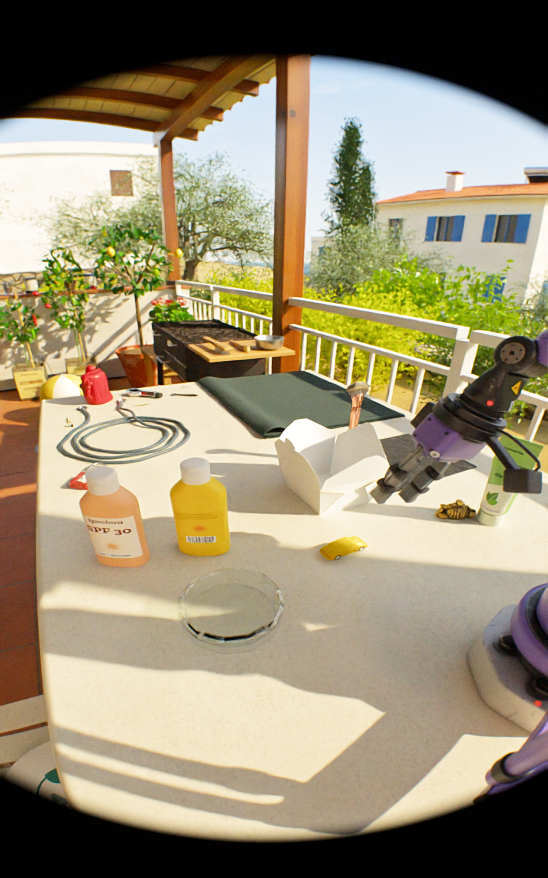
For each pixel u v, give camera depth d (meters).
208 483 0.466
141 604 0.447
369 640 0.405
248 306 4.262
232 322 3.972
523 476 0.323
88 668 0.368
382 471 0.597
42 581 0.475
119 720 0.320
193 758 0.292
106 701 0.336
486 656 0.339
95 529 0.466
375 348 1.328
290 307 1.763
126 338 3.460
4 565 1.383
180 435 0.882
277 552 0.533
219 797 0.261
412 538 0.561
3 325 2.746
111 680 0.357
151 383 3.045
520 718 0.302
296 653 0.391
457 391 1.070
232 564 0.511
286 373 1.342
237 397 1.065
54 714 0.321
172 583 0.479
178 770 0.281
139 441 0.852
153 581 0.481
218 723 0.322
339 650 0.394
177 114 2.314
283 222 1.559
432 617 0.431
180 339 1.612
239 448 0.824
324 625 0.424
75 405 1.058
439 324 1.057
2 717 0.526
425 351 3.608
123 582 0.479
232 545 0.545
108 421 0.939
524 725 0.301
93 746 0.296
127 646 0.394
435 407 0.389
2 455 2.187
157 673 0.367
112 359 3.505
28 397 3.040
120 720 0.320
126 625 0.419
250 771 0.283
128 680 0.358
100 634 0.407
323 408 1.032
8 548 1.470
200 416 0.989
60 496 0.652
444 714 0.325
